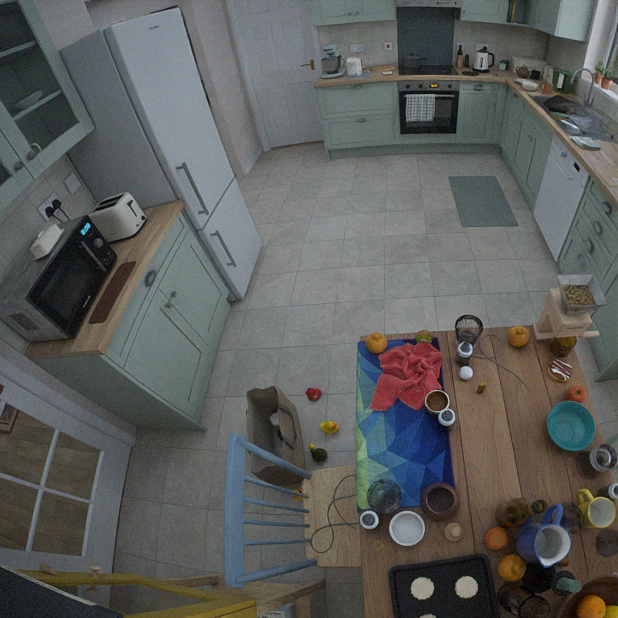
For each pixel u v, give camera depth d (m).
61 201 0.997
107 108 0.894
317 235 2.567
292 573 1.242
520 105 2.562
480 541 0.764
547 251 2.530
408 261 2.405
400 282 2.284
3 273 0.713
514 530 0.780
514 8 2.311
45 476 0.840
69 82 0.706
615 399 1.813
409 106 2.833
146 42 0.848
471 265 2.400
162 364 1.302
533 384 1.034
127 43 0.746
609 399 1.813
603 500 0.753
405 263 2.395
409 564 0.712
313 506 1.061
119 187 1.229
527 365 1.073
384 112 2.931
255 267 2.353
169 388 1.329
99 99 0.846
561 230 2.156
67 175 1.005
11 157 0.549
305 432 1.659
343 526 1.028
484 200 2.893
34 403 0.856
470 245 2.530
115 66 0.771
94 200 1.233
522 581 0.698
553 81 2.537
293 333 2.017
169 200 1.384
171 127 1.186
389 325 2.074
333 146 3.167
